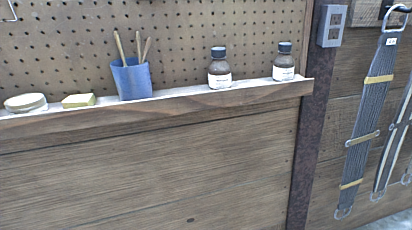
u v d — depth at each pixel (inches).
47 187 25.31
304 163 36.83
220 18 22.45
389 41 28.70
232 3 22.22
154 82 22.99
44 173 24.55
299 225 44.06
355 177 39.56
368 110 32.99
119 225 30.78
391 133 37.09
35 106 18.38
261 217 39.95
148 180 29.21
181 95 21.10
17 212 25.37
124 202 29.46
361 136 35.22
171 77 23.33
